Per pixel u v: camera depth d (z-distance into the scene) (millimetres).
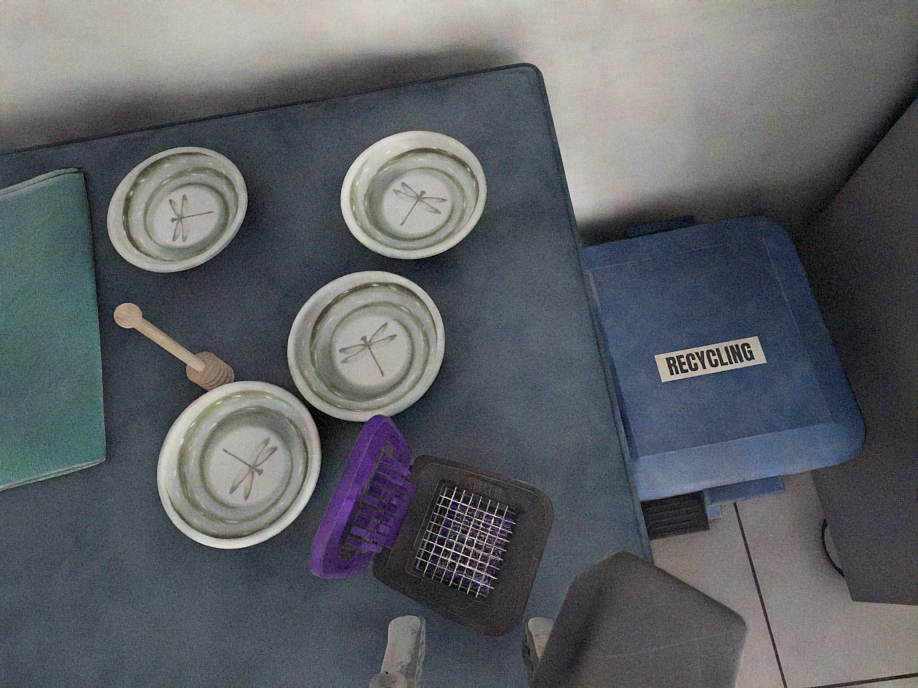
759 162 719
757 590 981
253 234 452
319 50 493
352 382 399
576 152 657
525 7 481
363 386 397
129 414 414
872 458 757
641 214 792
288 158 470
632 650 95
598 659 94
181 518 365
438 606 296
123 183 448
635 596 99
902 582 737
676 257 726
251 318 430
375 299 414
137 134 501
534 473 379
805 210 839
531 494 310
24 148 509
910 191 623
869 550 795
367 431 260
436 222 432
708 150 684
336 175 462
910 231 632
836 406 658
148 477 398
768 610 971
